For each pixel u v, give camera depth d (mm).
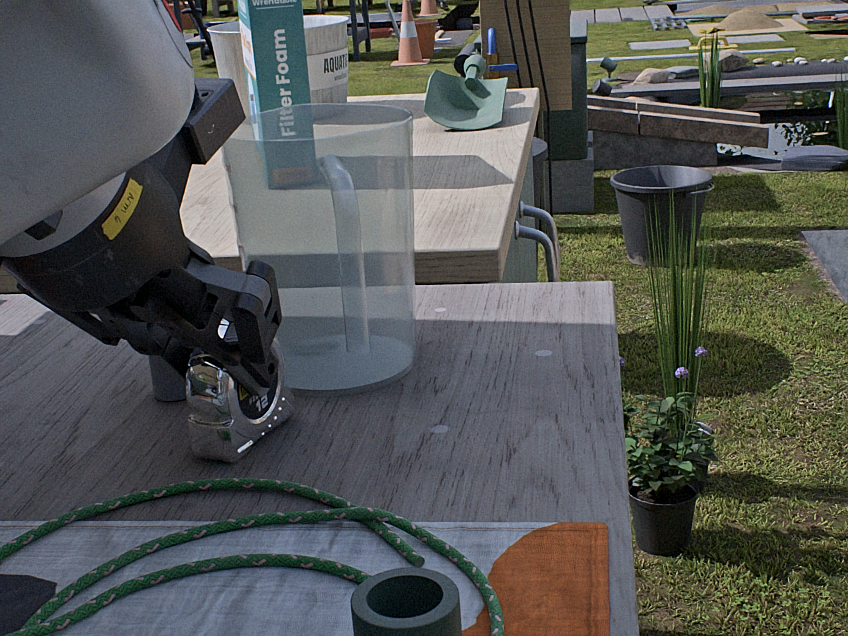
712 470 2454
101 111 336
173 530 543
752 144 5018
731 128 5007
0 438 658
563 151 4416
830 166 4804
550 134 4401
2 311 875
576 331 756
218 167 1323
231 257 983
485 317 793
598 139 5104
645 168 3917
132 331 567
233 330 572
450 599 280
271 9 1147
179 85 351
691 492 2181
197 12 5086
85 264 477
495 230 998
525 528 524
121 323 556
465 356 728
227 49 1550
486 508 546
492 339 753
